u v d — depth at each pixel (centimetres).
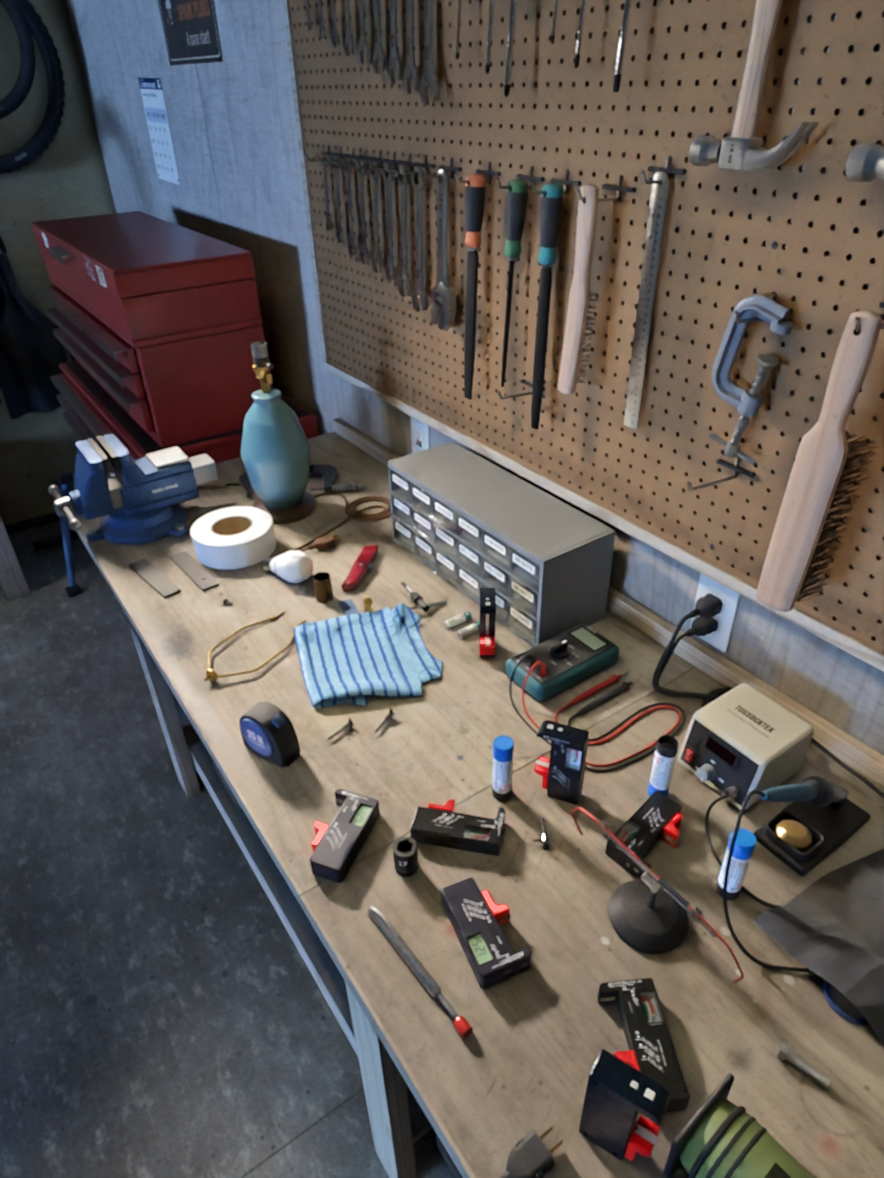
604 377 112.7
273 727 99.9
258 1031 160.8
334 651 122.2
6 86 271.8
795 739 93.6
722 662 113.7
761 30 74.1
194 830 204.4
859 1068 70.4
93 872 194.1
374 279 157.0
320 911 84.9
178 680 118.3
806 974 77.8
